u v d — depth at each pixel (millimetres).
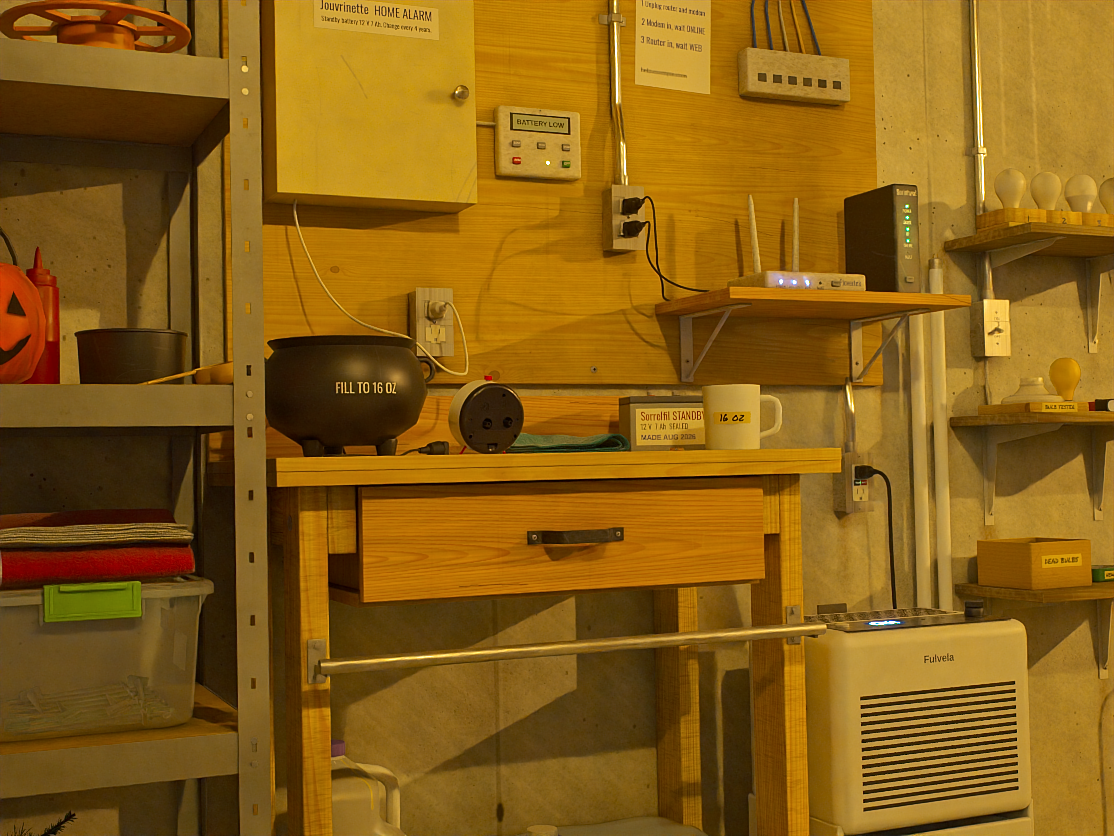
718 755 2544
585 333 2449
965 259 2810
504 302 2391
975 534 2795
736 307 2376
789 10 2643
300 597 1838
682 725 2415
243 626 1744
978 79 2817
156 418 1714
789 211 2627
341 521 1862
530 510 1950
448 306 2301
